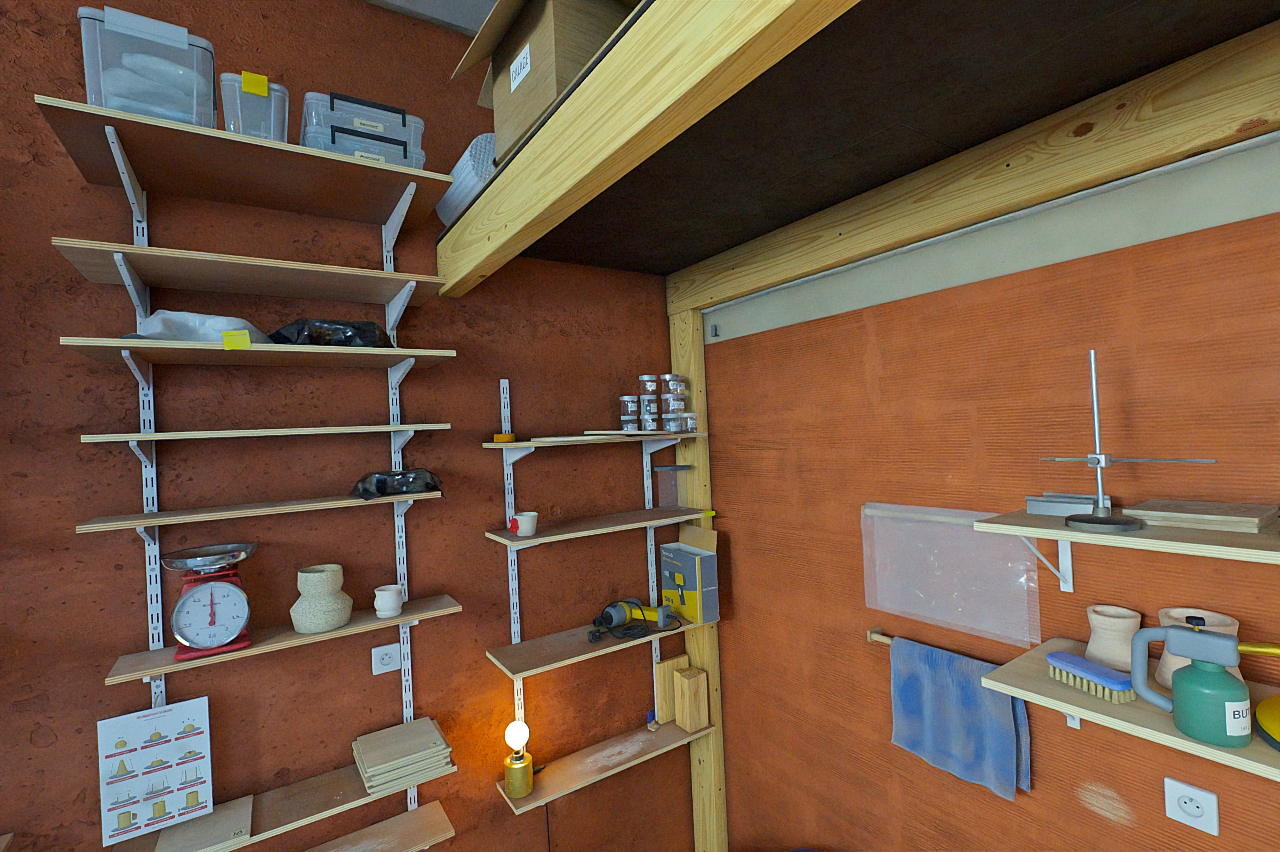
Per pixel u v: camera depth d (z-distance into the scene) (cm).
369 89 183.5
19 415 137.2
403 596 182.5
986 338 145.9
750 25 71.2
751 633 220.0
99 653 143.7
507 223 139.8
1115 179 121.1
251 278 147.6
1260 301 105.7
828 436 187.3
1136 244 120.7
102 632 144.2
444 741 171.6
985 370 146.4
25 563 137.2
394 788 159.4
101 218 147.1
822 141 134.3
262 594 163.3
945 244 154.1
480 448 199.6
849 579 182.4
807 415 194.1
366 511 178.6
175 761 144.5
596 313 226.8
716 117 121.7
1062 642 130.9
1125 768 124.7
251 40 166.4
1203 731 89.0
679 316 239.7
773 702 211.5
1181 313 114.9
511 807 185.2
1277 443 104.5
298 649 167.9
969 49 102.8
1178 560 116.5
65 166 143.5
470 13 191.5
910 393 163.4
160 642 149.3
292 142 171.0
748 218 182.1
